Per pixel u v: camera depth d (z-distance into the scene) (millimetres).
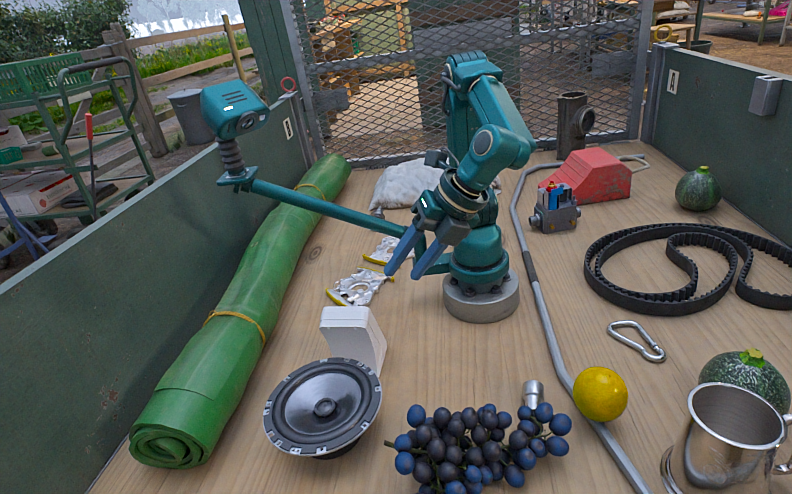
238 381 691
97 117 3826
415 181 1313
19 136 2690
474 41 1458
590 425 614
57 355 605
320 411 634
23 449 550
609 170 1144
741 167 1028
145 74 10469
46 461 578
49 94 2198
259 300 831
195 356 686
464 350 775
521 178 1362
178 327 857
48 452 581
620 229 1052
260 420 703
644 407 626
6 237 3148
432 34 1449
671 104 1337
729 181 1078
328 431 590
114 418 690
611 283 831
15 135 2667
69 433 613
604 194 1173
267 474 618
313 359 809
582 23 5233
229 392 669
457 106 685
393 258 644
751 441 510
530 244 1050
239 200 1130
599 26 1394
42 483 570
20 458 546
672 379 661
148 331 777
